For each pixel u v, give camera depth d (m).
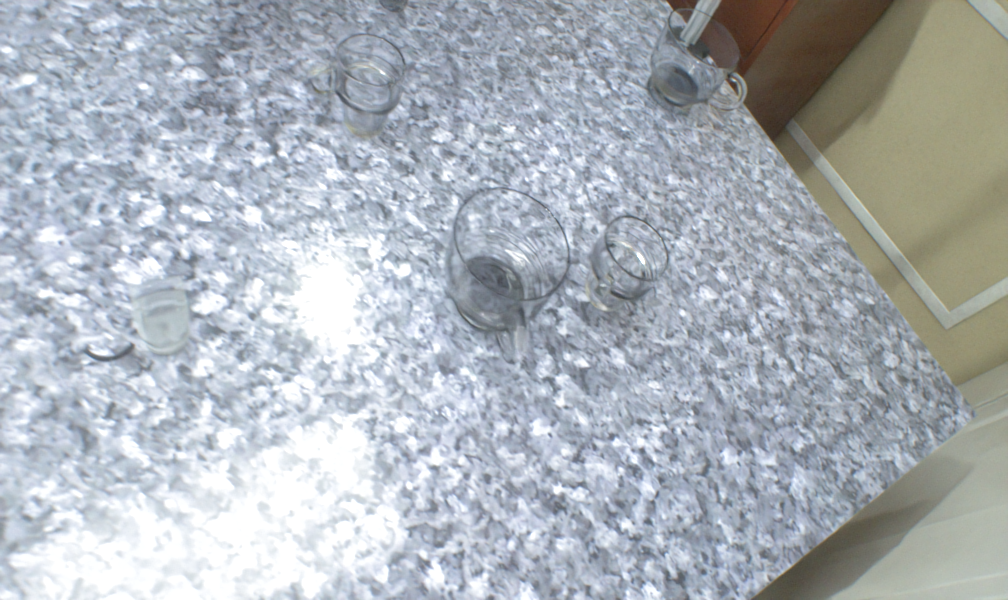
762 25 1.279
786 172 0.838
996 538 0.566
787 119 1.696
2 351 0.428
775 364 0.652
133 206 0.514
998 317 1.418
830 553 0.842
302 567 0.419
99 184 0.514
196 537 0.408
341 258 0.552
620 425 0.555
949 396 0.712
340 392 0.489
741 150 0.831
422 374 0.519
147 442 0.428
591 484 0.517
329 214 0.571
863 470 0.617
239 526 0.420
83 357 0.443
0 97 0.526
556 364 0.566
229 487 0.430
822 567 0.799
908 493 0.891
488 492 0.486
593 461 0.528
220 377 0.466
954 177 1.426
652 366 0.600
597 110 0.777
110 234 0.495
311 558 0.424
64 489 0.399
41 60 0.557
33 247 0.471
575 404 0.551
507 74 0.757
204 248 0.515
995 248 1.390
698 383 0.607
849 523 0.930
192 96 0.590
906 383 0.701
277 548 0.420
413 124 0.664
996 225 1.378
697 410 0.590
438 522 0.462
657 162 0.762
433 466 0.483
